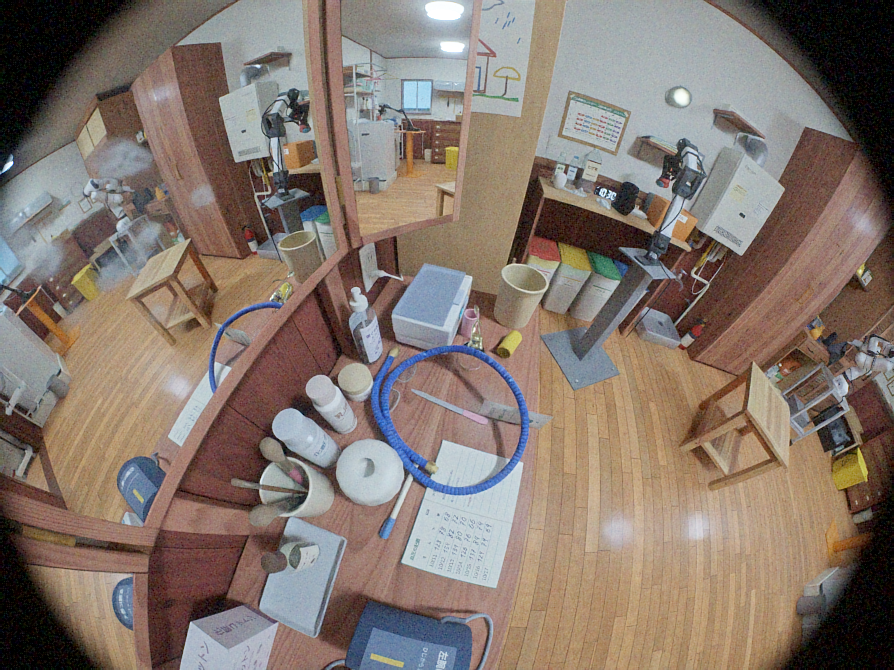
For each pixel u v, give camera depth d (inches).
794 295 30.11
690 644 15.37
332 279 14.72
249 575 9.35
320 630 8.18
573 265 56.82
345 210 12.29
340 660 7.07
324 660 6.95
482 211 21.31
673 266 45.61
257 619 7.19
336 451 14.17
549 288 67.06
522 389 19.38
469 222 22.51
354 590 10.11
